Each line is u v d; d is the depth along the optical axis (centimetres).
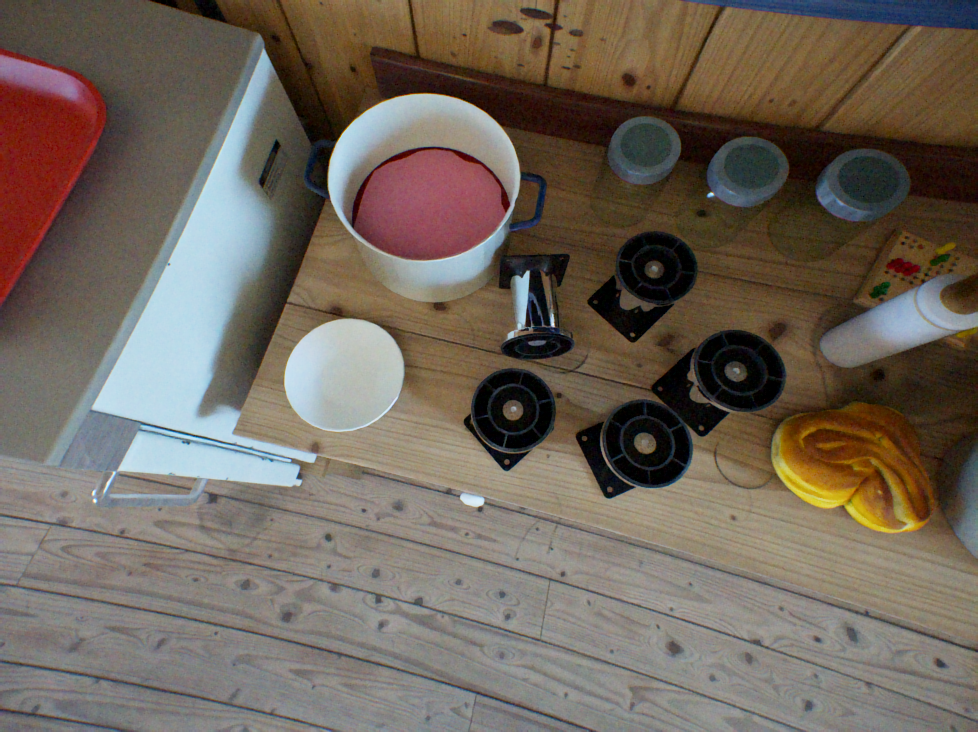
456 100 61.2
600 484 60.7
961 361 65.8
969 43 56.1
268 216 69.6
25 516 142.1
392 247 64.0
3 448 46.9
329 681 130.9
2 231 52.6
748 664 133.0
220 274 62.5
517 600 136.0
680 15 57.9
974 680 133.7
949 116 63.4
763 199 60.5
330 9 68.1
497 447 51.7
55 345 49.6
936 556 59.5
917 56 57.8
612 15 59.4
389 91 75.1
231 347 68.3
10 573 138.3
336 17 68.9
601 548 139.8
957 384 65.0
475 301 67.7
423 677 131.1
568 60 65.6
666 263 59.0
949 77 59.3
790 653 133.9
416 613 135.0
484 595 136.2
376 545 139.5
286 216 74.1
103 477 58.4
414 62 70.1
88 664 132.6
